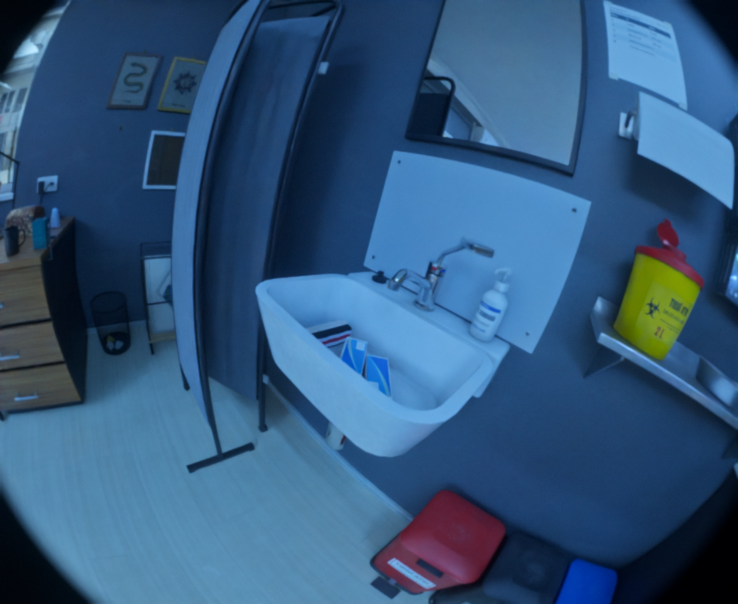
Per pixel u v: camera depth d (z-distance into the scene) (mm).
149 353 1181
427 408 492
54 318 504
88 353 915
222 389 1193
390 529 741
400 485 814
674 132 183
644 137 231
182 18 687
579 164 409
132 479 535
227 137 685
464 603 327
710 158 137
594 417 417
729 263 162
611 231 387
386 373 511
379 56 689
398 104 675
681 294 204
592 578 215
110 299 1130
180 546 410
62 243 631
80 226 843
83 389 717
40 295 417
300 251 1031
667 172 271
